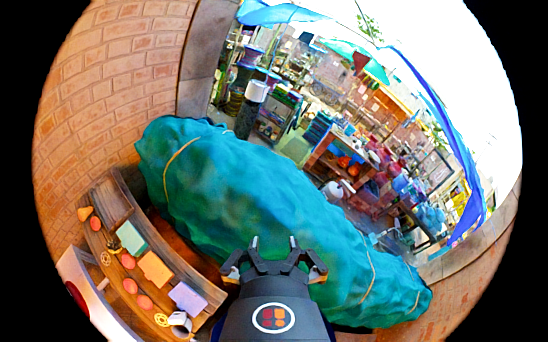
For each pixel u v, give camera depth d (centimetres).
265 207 45.4
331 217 63.7
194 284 42.5
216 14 52.7
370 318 47.3
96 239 26.2
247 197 46.3
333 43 192.5
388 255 89.5
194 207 49.5
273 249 45.7
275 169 60.4
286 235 45.8
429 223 165.6
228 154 56.0
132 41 28.5
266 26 230.0
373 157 181.5
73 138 21.2
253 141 238.3
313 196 62.4
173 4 29.9
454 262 43.1
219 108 263.1
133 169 73.3
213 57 78.2
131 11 15.7
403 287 49.7
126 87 41.8
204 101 102.1
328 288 44.7
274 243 44.8
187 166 52.1
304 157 267.2
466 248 37.3
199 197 47.5
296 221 48.8
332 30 272.9
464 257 33.9
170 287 36.3
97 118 33.2
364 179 200.3
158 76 55.8
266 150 69.3
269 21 151.7
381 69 201.0
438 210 157.5
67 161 19.2
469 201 46.9
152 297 28.3
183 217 62.3
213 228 48.1
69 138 18.4
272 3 243.5
